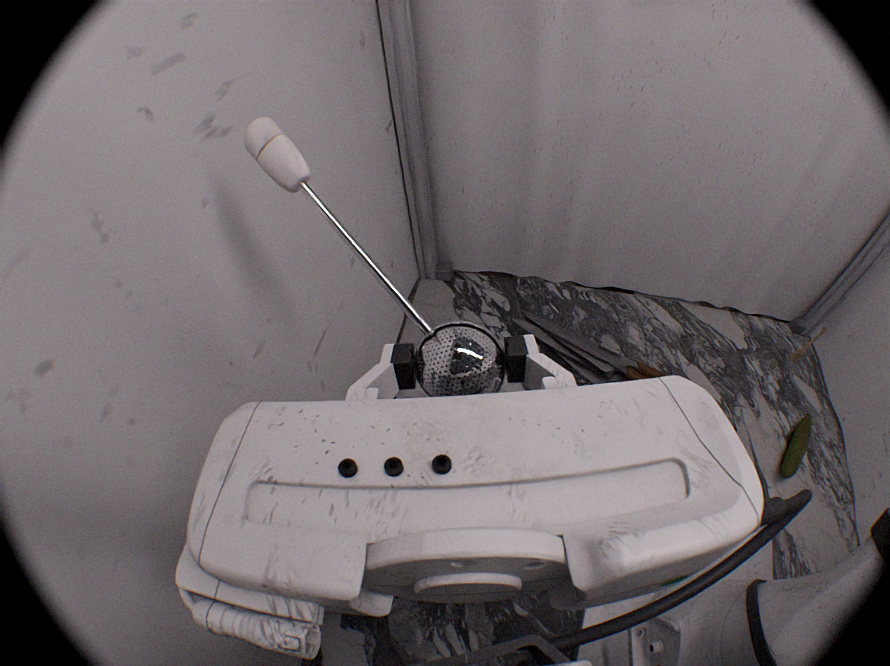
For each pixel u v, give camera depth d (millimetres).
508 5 288
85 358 105
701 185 410
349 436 112
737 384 495
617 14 264
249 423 118
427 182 507
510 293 635
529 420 113
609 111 373
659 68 300
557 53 324
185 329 169
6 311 63
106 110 85
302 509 93
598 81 338
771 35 204
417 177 479
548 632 322
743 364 516
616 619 90
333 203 317
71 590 75
